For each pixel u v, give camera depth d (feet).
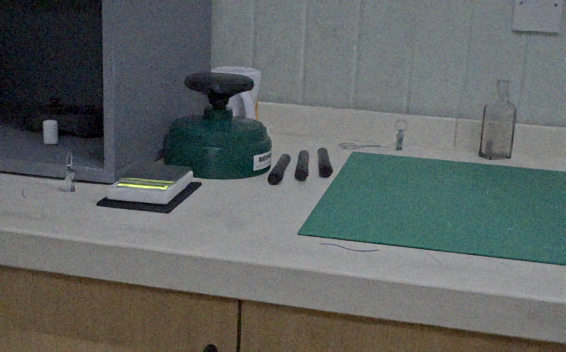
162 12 3.888
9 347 3.219
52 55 4.866
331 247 2.939
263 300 2.803
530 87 4.564
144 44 3.719
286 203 3.450
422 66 4.675
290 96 4.907
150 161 3.947
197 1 4.351
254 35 4.863
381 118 4.755
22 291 3.133
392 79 4.736
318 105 4.880
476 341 2.750
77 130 4.129
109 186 3.580
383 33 4.679
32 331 3.172
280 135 4.800
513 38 4.517
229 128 3.818
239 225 3.135
